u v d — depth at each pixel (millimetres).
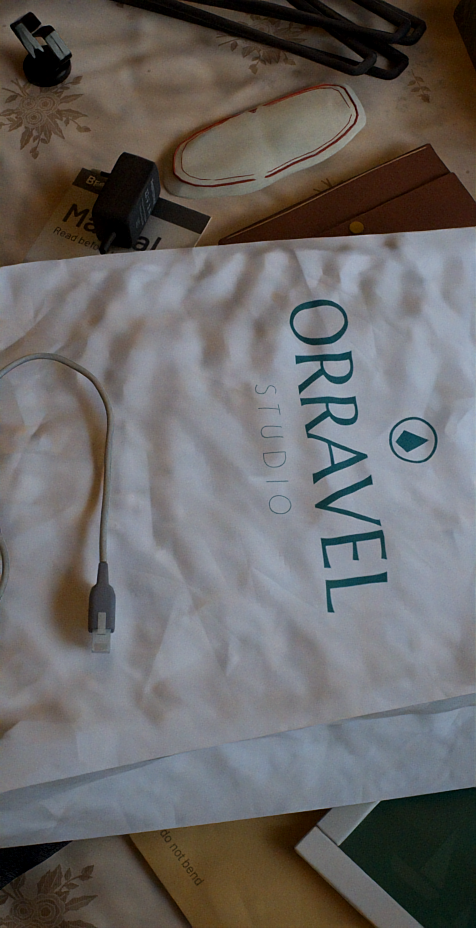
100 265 671
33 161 867
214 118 879
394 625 576
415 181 828
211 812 624
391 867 634
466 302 677
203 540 575
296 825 658
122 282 662
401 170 832
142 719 534
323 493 598
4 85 897
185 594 566
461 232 705
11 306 663
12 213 849
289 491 598
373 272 677
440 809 649
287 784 621
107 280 666
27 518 574
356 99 877
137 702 539
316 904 635
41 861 631
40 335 650
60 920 635
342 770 623
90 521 575
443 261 694
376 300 660
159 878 651
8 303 664
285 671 557
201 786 611
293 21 902
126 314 653
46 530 574
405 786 635
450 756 628
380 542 589
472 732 622
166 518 577
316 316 655
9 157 869
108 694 539
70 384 626
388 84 888
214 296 664
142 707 538
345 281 669
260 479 599
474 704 606
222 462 600
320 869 632
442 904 622
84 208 847
